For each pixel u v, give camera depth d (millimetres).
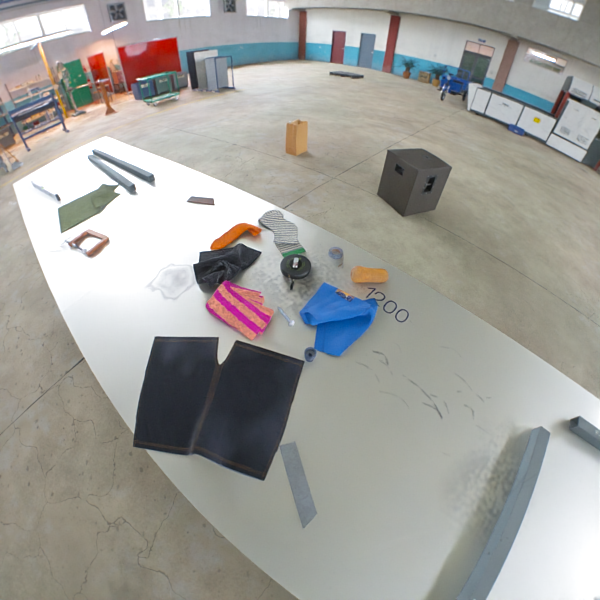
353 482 531
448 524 456
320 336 768
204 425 572
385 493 513
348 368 712
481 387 668
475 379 684
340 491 519
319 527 470
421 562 409
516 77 8417
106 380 653
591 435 508
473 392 660
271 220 1089
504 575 362
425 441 585
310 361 715
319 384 683
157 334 756
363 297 863
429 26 9231
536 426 581
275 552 434
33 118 6366
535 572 350
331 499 508
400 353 740
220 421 590
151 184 1322
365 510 491
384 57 11665
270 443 584
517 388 659
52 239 1044
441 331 787
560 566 344
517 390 655
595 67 5881
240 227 1040
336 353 731
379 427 612
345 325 789
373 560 421
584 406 599
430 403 646
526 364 707
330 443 589
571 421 573
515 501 441
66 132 5121
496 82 9120
